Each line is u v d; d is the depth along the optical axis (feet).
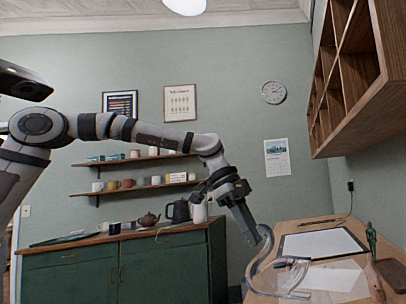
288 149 9.090
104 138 1.568
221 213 8.503
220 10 9.358
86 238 6.881
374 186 3.934
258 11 9.569
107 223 7.609
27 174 1.365
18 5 8.200
